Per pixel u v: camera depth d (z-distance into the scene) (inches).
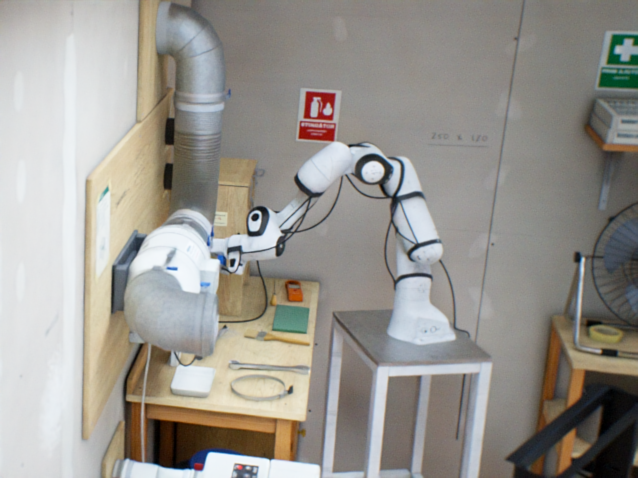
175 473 128.41
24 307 87.00
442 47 159.25
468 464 150.64
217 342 149.51
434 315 150.31
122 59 117.00
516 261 166.46
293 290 165.48
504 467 176.62
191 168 136.55
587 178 161.05
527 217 164.22
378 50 160.97
